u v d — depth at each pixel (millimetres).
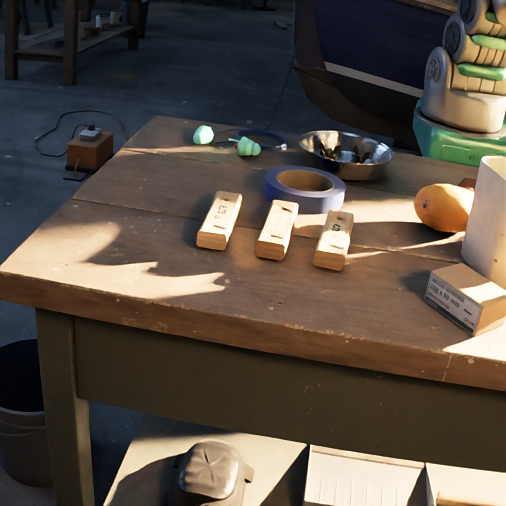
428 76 1206
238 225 832
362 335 646
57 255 716
